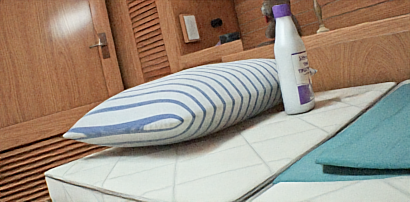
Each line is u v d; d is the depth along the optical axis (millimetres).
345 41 1020
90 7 1907
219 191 417
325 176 370
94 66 1917
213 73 756
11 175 1611
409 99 579
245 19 2037
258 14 1917
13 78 1640
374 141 383
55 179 741
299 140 560
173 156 653
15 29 1652
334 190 330
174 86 688
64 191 705
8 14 1629
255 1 1908
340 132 556
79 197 643
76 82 1849
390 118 463
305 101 752
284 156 497
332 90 1050
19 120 1648
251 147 582
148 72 1943
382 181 312
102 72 1944
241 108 739
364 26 970
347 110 697
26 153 1665
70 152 1807
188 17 1770
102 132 731
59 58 1797
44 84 1740
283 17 755
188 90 663
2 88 1602
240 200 389
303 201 328
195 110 620
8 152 1609
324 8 1444
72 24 1849
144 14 1860
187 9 1809
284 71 750
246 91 746
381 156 336
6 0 1621
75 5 1862
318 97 952
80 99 1857
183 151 674
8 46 1628
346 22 1344
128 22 1941
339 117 654
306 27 1597
